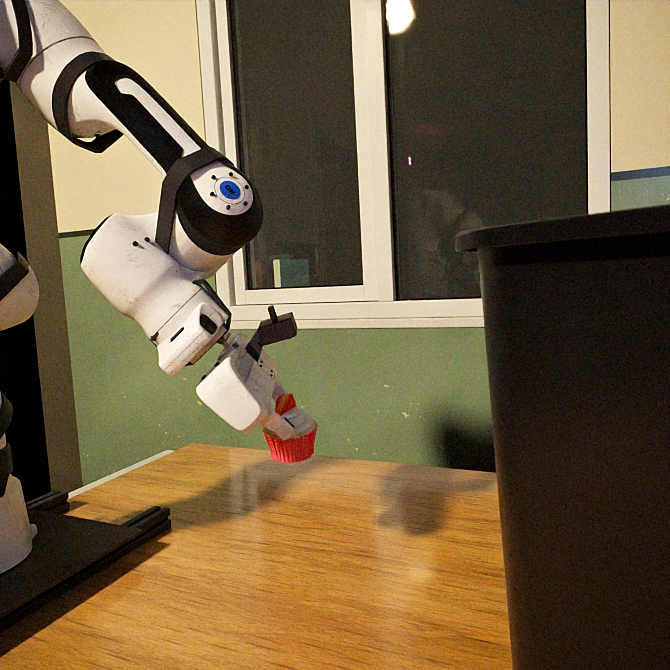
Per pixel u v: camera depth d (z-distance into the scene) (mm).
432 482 991
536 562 332
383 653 554
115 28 1972
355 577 695
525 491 332
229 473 1092
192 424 2021
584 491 299
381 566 718
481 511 864
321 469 1087
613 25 1366
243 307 1883
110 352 2144
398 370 1683
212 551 781
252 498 962
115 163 2037
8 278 705
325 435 1807
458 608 621
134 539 802
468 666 530
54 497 932
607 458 286
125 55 1967
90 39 683
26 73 656
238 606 647
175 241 655
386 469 1068
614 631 296
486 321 348
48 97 657
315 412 1813
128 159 2011
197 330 600
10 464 712
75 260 2167
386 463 1102
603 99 1393
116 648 583
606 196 1413
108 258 624
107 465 2214
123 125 627
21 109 2536
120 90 628
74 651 582
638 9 1342
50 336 2616
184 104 1890
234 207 615
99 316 2148
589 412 290
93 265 629
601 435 287
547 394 310
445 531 804
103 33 1996
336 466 1100
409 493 948
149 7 1905
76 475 2644
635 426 271
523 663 354
